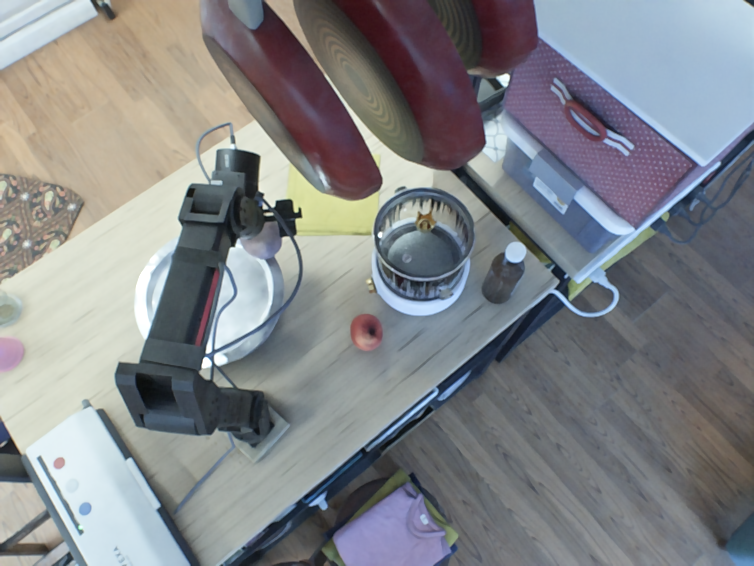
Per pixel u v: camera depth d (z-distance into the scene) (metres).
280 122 0.543
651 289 2.049
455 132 0.617
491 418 1.903
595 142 0.902
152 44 2.496
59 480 0.942
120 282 1.132
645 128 0.797
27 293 1.128
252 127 1.254
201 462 1.008
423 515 1.186
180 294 0.639
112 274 1.139
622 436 1.874
